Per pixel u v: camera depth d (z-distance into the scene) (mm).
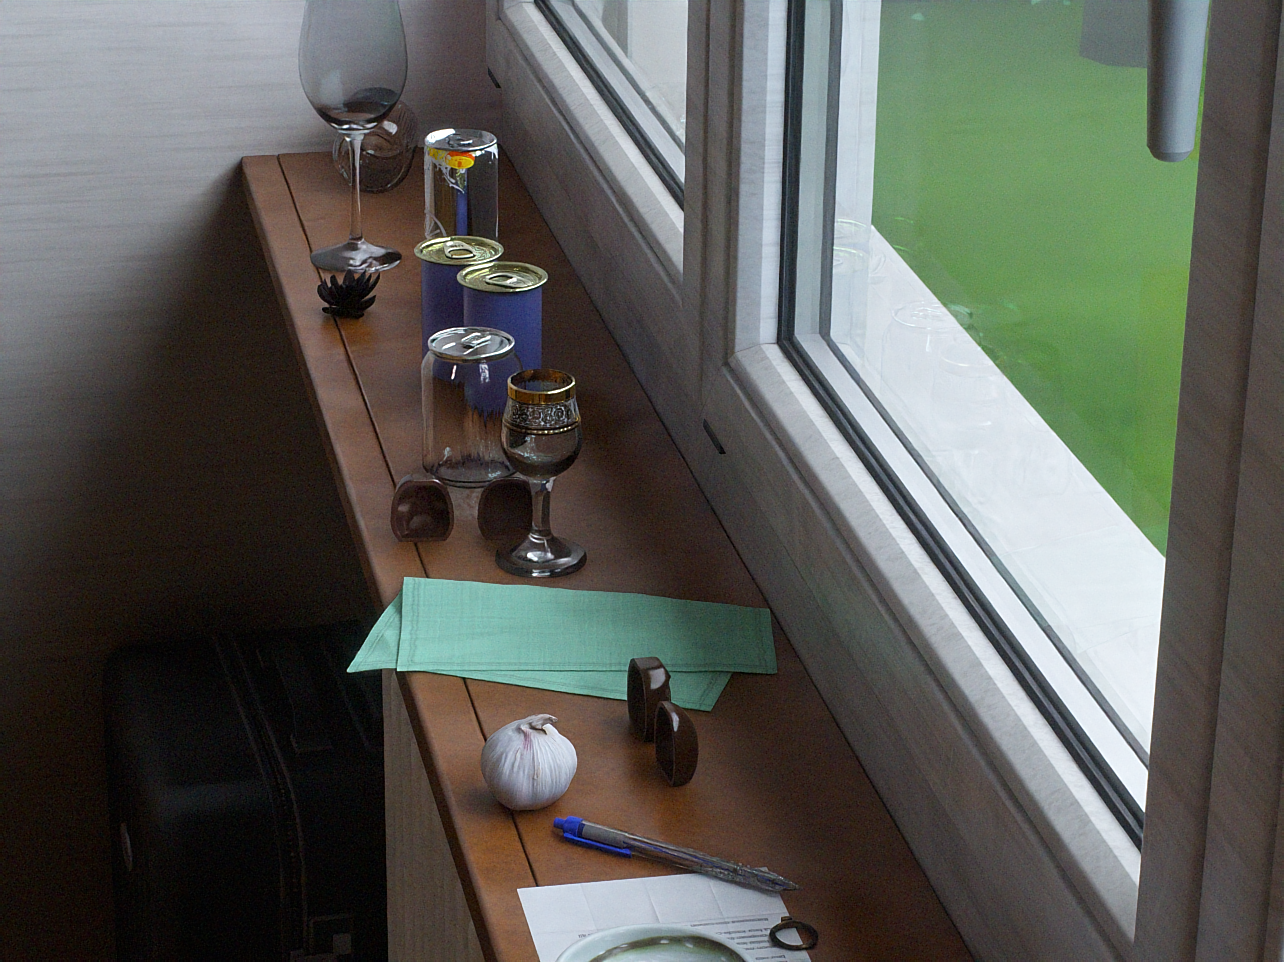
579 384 2226
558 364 2262
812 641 1801
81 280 2730
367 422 2155
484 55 2728
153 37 2664
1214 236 1112
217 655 2767
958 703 1464
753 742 1732
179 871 2505
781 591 1866
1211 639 1141
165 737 2624
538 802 1644
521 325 2144
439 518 1979
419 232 2530
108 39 2657
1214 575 1133
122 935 2806
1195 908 1181
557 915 1560
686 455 2100
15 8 2632
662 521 2007
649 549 1967
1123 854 1311
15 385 2754
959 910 1551
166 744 2612
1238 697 1119
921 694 1511
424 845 2244
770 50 1795
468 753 1715
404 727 2321
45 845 2924
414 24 2706
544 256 2480
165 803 2530
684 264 1962
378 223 2550
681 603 1873
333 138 2729
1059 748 1397
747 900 1575
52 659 2857
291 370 2800
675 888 1585
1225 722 1132
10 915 2944
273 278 2479
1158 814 1206
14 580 2821
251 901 2526
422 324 2219
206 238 2739
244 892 2521
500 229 2540
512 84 2548
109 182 2703
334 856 2535
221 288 2759
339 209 2582
